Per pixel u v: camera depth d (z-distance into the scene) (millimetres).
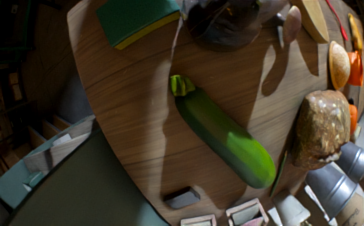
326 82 120
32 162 313
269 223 214
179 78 109
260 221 146
